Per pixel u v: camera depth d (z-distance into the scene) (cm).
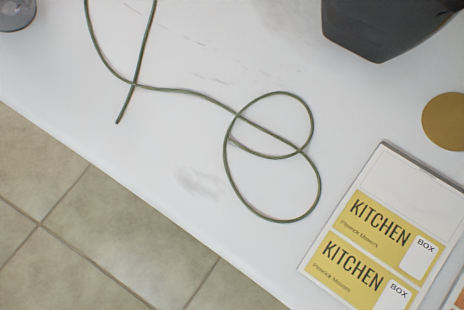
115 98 48.3
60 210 118.9
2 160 121.9
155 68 49.2
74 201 119.5
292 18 50.9
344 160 47.0
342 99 48.6
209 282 115.0
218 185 46.2
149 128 47.6
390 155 46.5
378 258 44.0
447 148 47.3
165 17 50.7
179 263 116.0
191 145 47.2
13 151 122.5
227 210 45.6
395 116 48.2
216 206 45.7
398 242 44.3
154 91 48.6
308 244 44.9
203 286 114.7
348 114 48.2
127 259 116.1
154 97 48.4
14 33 49.9
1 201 119.3
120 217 118.6
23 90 48.4
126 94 48.5
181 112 48.1
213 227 45.2
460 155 47.3
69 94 48.4
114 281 114.8
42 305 113.4
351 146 47.4
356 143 47.5
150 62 49.4
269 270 44.3
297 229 45.2
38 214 118.6
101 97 48.3
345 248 44.1
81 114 47.8
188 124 47.7
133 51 49.7
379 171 46.1
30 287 114.4
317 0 51.4
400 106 48.5
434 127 47.9
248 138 47.5
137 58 49.5
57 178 120.9
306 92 48.8
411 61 49.7
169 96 48.5
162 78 49.0
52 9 50.6
